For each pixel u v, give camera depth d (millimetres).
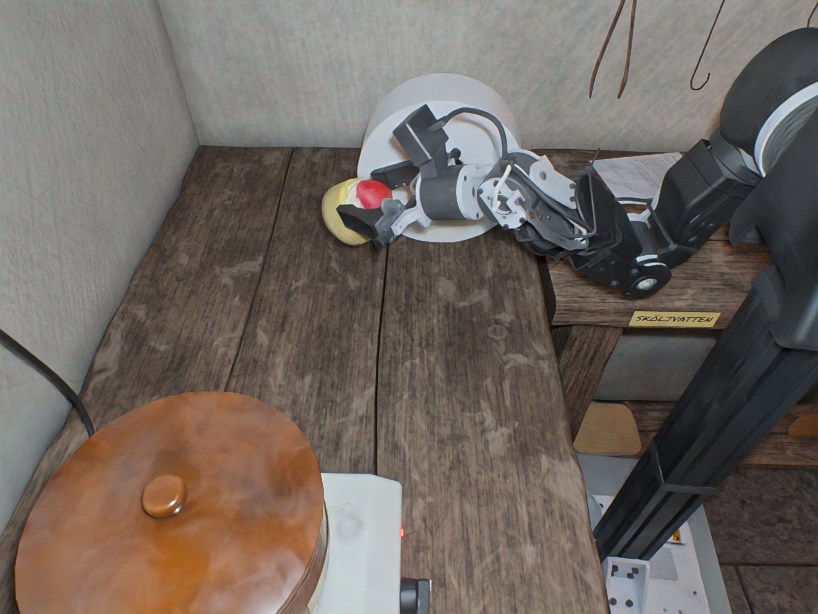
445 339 725
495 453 613
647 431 1417
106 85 733
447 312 758
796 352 468
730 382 522
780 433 1415
